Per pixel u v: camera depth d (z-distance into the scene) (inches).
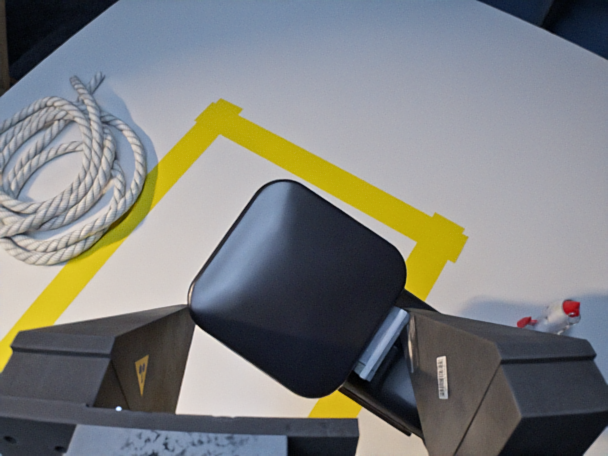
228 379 14.56
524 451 3.80
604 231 16.90
